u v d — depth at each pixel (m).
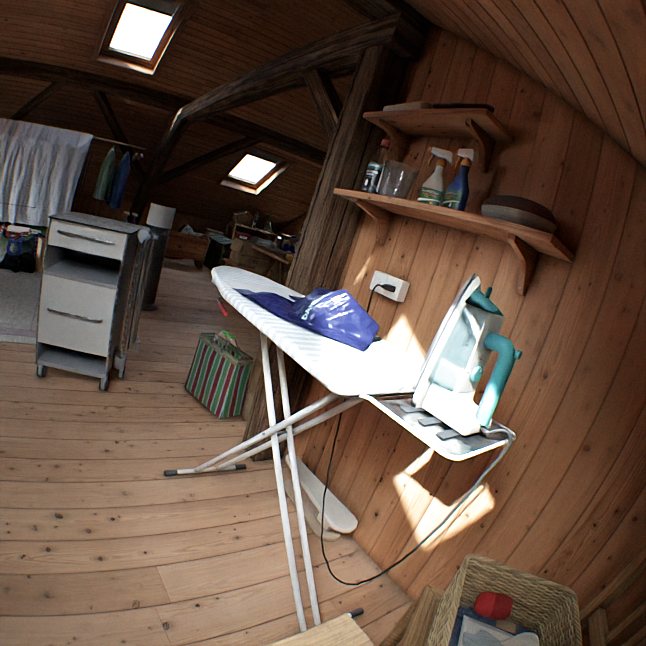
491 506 0.998
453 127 1.119
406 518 1.237
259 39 3.397
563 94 0.830
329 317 0.993
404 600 1.144
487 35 0.889
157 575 0.963
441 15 1.048
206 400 2.091
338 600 1.090
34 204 3.494
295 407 1.780
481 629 0.563
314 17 2.906
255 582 1.077
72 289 1.615
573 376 0.867
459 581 0.586
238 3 2.833
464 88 1.187
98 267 1.895
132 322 1.791
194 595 0.944
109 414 1.681
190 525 1.232
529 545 0.875
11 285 2.652
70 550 0.895
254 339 3.499
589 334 0.843
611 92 0.526
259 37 3.368
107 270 1.896
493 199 0.938
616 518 0.699
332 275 1.615
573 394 0.861
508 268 1.050
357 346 0.905
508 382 1.019
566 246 0.906
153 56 3.498
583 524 0.768
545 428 0.911
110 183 3.969
